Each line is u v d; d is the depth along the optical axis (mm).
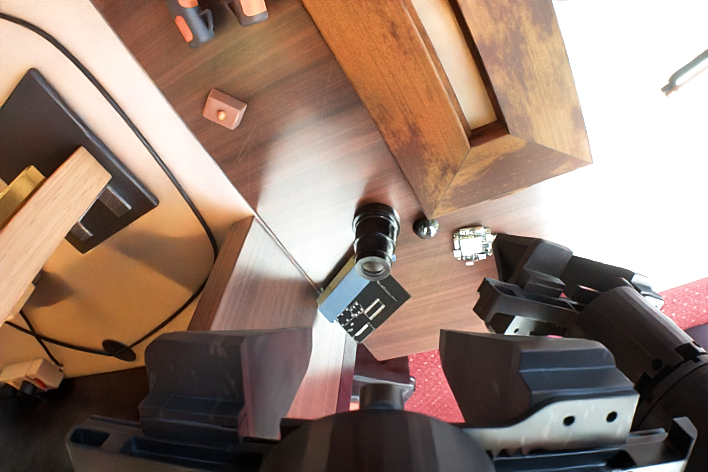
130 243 470
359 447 72
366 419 81
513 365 109
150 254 478
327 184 383
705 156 305
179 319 562
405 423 79
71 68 326
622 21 251
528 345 106
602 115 302
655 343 172
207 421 106
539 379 100
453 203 350
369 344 544
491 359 124
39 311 616
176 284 510
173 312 553
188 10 263
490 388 124
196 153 375
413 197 381
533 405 95
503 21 245
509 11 240
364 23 259
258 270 395
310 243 434
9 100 338
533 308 206
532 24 244
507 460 98
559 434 93
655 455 90
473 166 320
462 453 75
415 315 493
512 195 365
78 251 494
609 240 383
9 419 805
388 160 358
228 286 351
